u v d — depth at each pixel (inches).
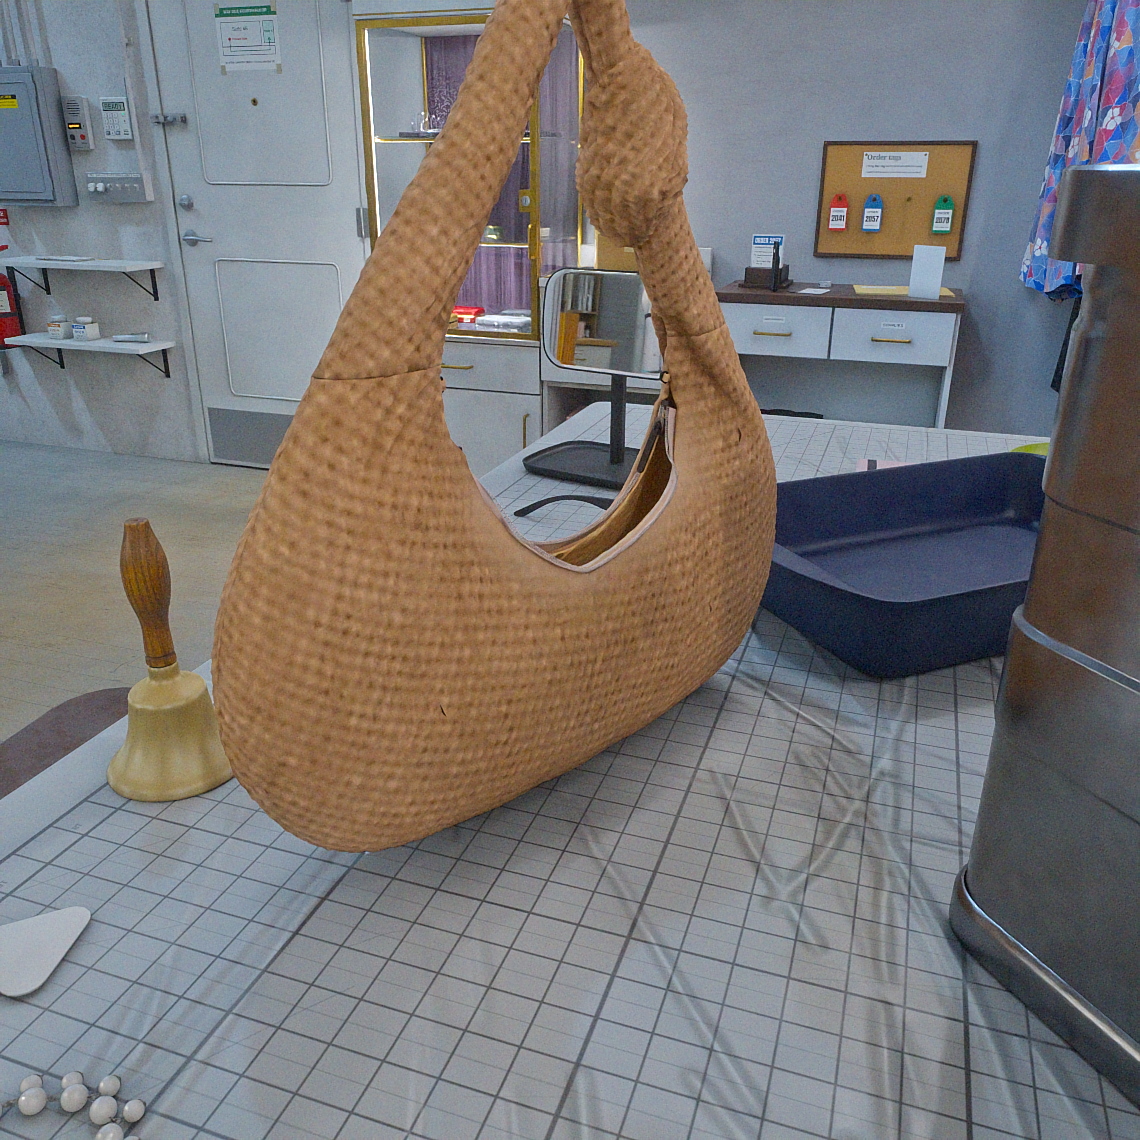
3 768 38.92
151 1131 14.82
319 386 16.32
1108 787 14.97
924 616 26.81
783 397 140.83
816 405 139.70
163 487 166.56
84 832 21.44
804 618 29.88
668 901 19.52
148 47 154.30
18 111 160.87
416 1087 15.55
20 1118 15.01
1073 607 15.23
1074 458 14.74
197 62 152.90
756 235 128.11
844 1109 15.22
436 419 17.75
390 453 16.96
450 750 18.82
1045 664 15.71
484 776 19.85
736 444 24.17
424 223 16.66
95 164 165.61
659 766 23.92
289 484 16.16
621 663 21.87
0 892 19.66
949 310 115.74
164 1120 14.99
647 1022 16.75
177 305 170.22
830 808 22.38
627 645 21.79
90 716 42.63
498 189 17.60
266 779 17.14
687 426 23.46
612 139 19.57
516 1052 16.17
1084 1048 16.02
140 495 162.45
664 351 23.78
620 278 44.01
